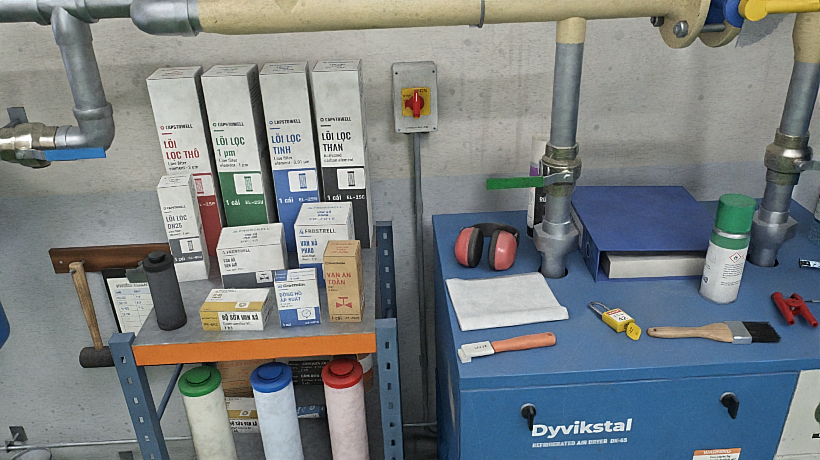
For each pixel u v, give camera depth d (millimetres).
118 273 1705
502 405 1090
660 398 1098
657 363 1078
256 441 1594
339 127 1397
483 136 1634
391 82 1562
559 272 1328
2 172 1621
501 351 1121
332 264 1209
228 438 1429
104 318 1828
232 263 1355
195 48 1506
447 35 1518
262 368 1374
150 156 1619
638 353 1103
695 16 1052
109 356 1772
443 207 1718
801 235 1452
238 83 1343
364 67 1543
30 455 1832
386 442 1361
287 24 1077
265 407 1363
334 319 1265
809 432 1152
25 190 1646
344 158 1429
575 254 1411
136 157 1619
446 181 1685
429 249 1773
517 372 1070
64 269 1734
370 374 1719
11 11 1239
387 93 1574
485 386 1073
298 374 1755
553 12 1086
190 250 1395
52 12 1241
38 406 1958
